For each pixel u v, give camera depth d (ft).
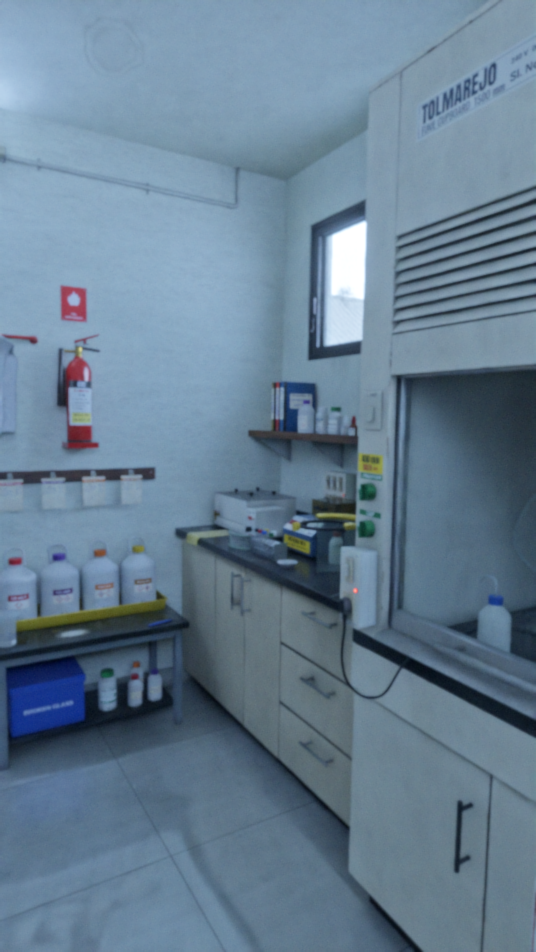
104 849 6.532
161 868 6.271
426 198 4.536
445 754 4.619
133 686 9.032
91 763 8.138
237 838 6.737
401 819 5.085
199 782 7.755
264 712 8.012
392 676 5.066
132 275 9.541
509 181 3.904
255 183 10.486
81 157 8.983
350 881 6.138
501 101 3.933
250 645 8.288
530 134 3.760
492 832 4.257
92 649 8.415
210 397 10.437
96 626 8.774
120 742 8.672
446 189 4.364
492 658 4.288
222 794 7.517
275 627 7.672
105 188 9.202
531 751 3.916
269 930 5.535
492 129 4.002
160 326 9.856
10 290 8.662
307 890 6.011
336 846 6.636
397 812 5.126
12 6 6.281
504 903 4.190
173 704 9.214
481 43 4.052
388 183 4.880
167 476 10.169
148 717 9.403
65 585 8.783
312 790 7.064
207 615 9.524
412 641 4.917
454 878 4.587
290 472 11.023
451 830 4.595
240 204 10.378
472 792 4.401
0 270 8.571
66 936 5.436
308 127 8.790
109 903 5.811
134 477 9.765
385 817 5.266
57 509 9.293
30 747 8.503
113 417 9.603
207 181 10.032
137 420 9.809
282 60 7.152
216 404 10.508
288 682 7.445
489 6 3.978
